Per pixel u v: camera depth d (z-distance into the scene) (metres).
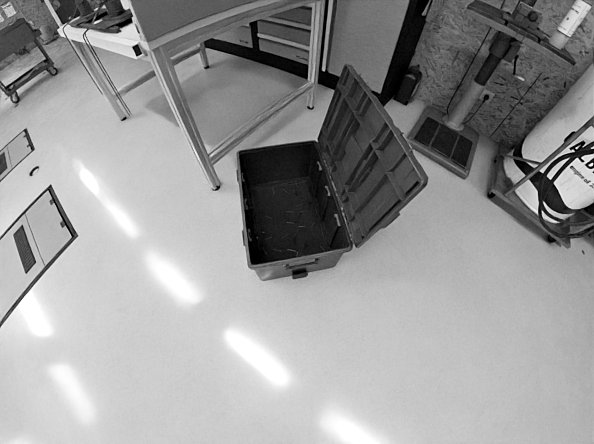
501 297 0.944
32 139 1.505
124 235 1.074
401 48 1.133
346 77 0.737
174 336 0.866
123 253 1.028
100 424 0.664
